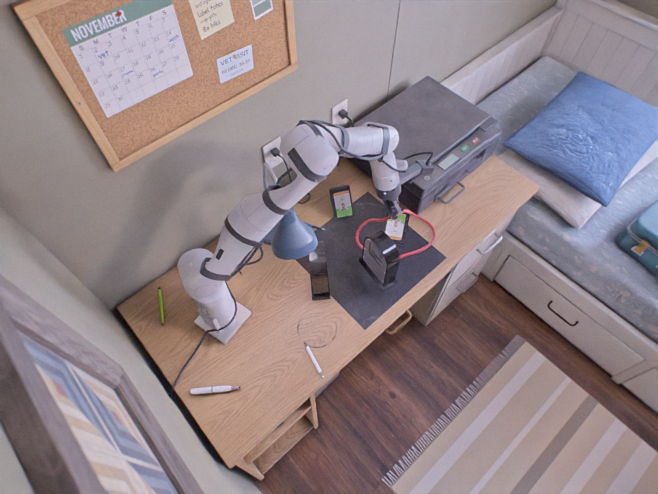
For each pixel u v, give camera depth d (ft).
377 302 4.608
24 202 3.225
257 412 4.061
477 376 6.634
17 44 2.573
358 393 6.521
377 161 4.027
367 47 4.736
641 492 5.828
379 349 6.860
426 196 4.923
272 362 4.298
